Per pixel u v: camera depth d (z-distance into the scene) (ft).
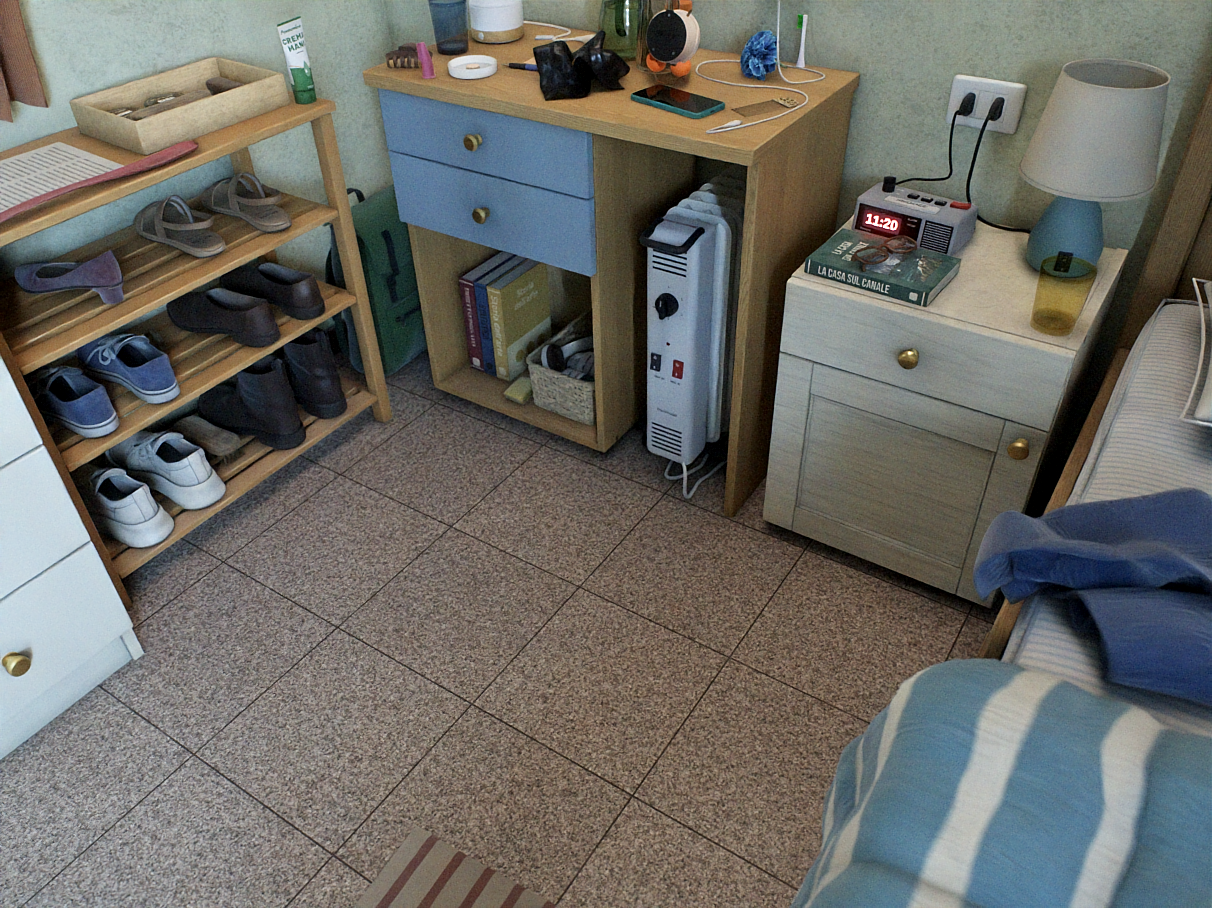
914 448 5.185
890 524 5.560
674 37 5.248
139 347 5.834
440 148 5.905
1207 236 4.870
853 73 5.521
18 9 4.963
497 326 7.047
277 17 6.520
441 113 5.746
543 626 5.590
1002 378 4.657
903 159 5.672
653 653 5.410
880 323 4.869
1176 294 5.099
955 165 5.522
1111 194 4.527
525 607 5.710
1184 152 4.696
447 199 6.110
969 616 5.559
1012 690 2.820
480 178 5.852
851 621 5.554
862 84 5.571
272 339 6.029
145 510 5.732
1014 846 2.415
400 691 5.251
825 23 5.502
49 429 5.435
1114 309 5.457
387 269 7.123
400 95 5.854
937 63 5.281
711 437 6.432
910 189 5.416
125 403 5.592
